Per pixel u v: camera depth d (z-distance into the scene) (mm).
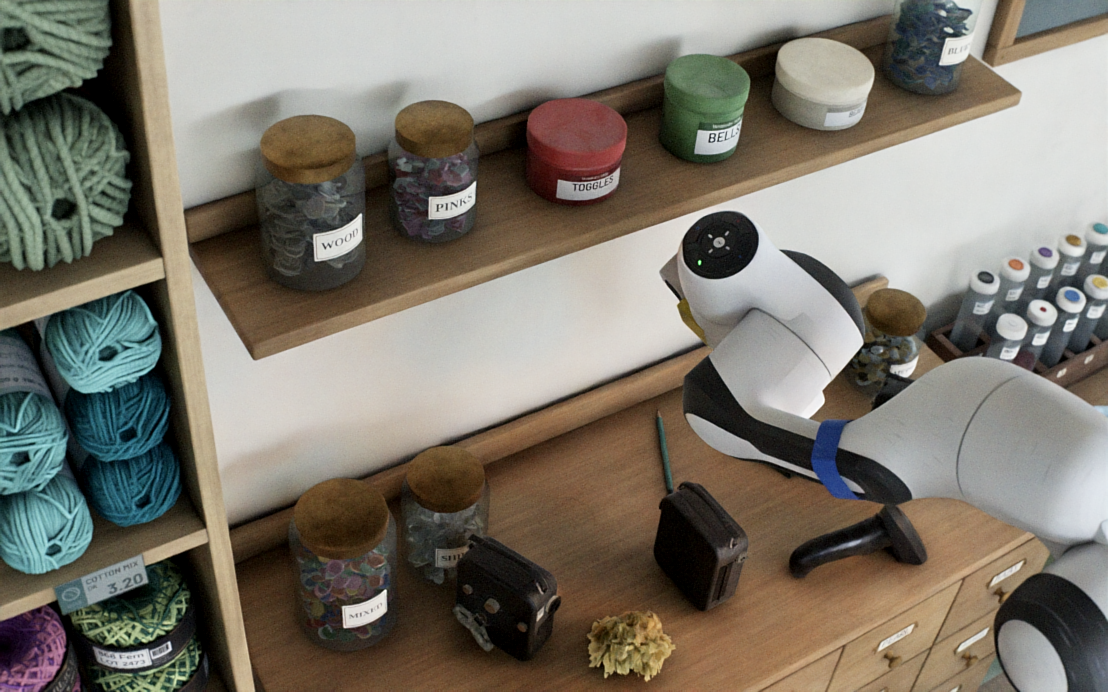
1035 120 1887
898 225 1860
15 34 779
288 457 1481
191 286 948
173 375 1026
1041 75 1822
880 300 1733
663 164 1351
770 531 1606
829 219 1758
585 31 1325
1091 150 2033
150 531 1110
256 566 1509
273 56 1148
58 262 908
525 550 1558
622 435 1700
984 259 2057
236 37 1116
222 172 1196
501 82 1309
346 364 1439
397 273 1201
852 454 1063
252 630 1447
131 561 1090
